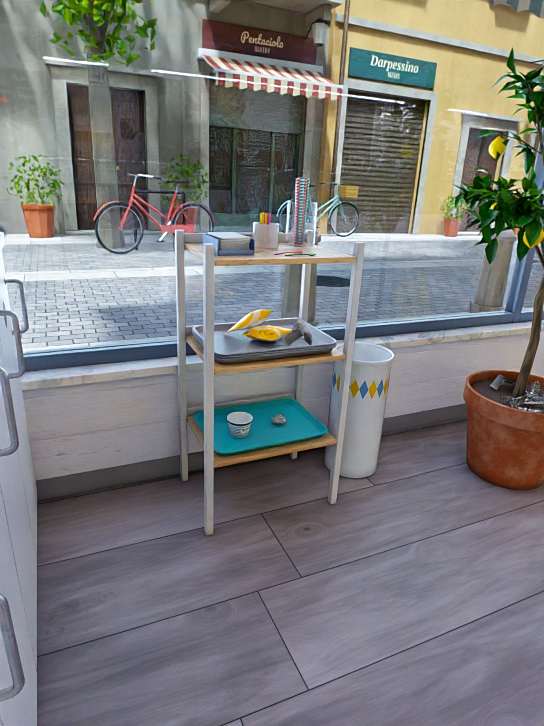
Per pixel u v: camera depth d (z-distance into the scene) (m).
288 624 1.236
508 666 1.147
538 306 1.736
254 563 1.428
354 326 1.481
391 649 1.180
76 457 1.650
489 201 1.577
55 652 1.129
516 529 1.621
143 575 1.364
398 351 2.071
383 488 1.810
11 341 1.278
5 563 0.780
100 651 1.138
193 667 1.113
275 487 1.786
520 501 1.769
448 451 2.083
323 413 2.021
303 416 1.753
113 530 1.530
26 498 1.207
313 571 1.409
